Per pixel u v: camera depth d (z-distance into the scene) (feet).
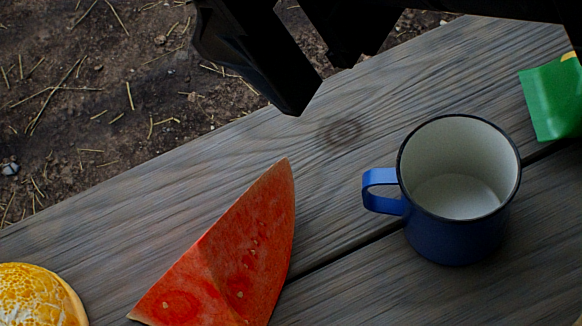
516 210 3.053
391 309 2.950
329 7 1.653
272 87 1.723
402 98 3.233
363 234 3.051
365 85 3.260
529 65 3.255
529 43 3.289
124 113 6.178
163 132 6.103
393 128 3.191
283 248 2.969
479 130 2.902
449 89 3.236
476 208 3.053
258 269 2.900
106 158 6.054
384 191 3.105
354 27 1.695
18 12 6.529
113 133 6.118
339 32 1.675
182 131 6.099
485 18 3.337
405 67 3.278
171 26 6.411
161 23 6.426
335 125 3.207
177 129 6.107
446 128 2.918
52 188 5.994
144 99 6.210
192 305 2.869
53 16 6.503
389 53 3.303
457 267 2.991
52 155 6.087
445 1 1.522
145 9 6.478
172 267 2.807
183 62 6.299
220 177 3.157
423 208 2.779
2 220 5.922
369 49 1.725
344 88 3.260
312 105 3.241
